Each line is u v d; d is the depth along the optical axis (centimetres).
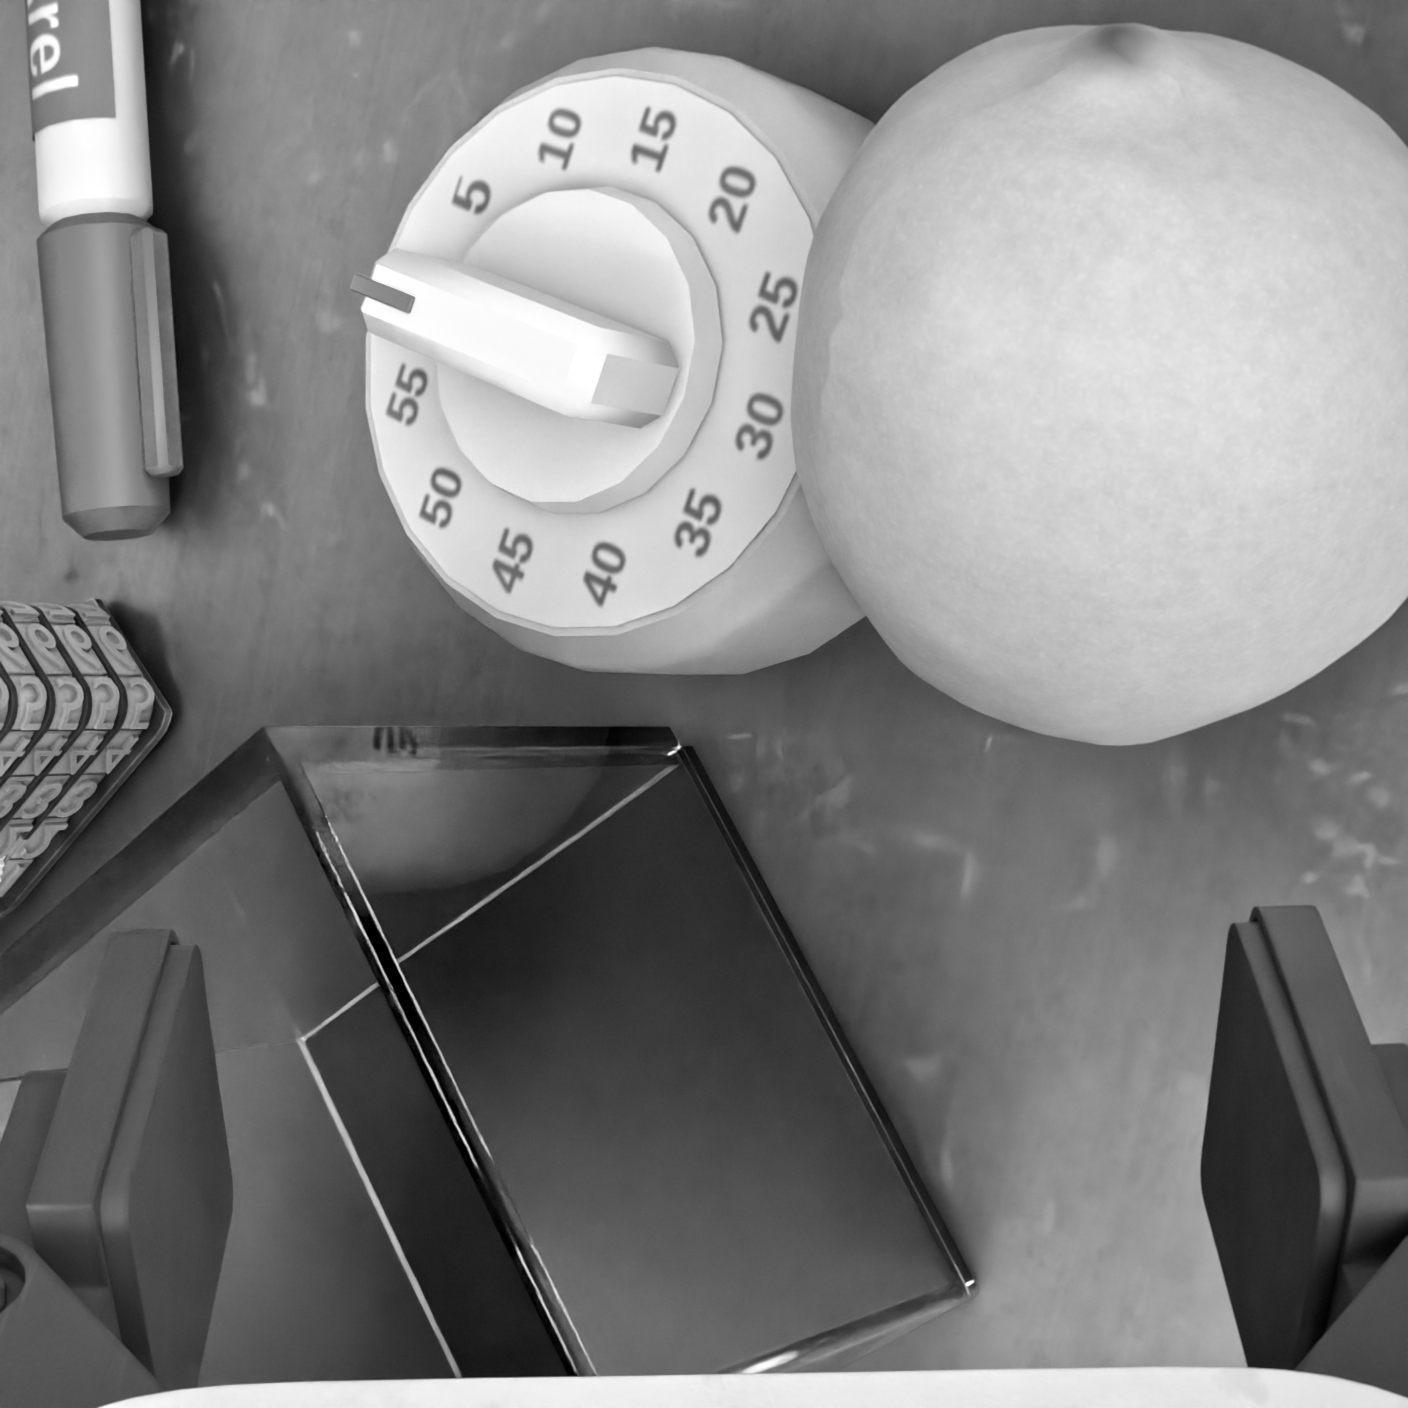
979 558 22.8
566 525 29.4
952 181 22.2
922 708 30.0
